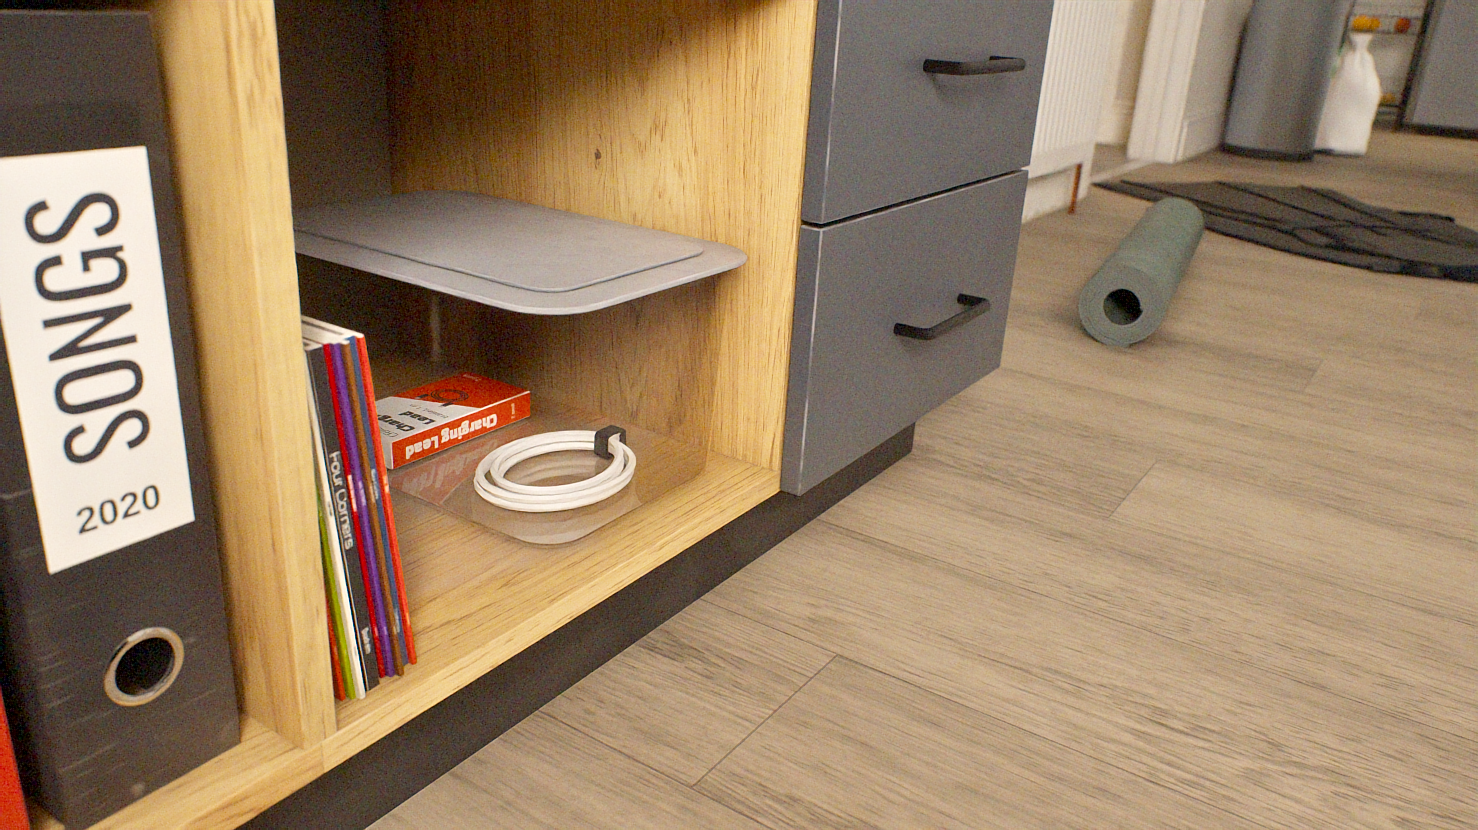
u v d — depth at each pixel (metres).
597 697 0.761
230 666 0.502
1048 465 1.183
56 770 0.446
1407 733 0.776
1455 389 1.509
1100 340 1.614
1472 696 0.824
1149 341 1.638
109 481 0.433
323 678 0.512
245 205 0.425
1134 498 1.117
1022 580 0.947
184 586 0.472
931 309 0.961
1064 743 0.744
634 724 0.736
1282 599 0.943
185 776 0.495
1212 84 3.733
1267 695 0.809
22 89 0.374
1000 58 0.926
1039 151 2.178
